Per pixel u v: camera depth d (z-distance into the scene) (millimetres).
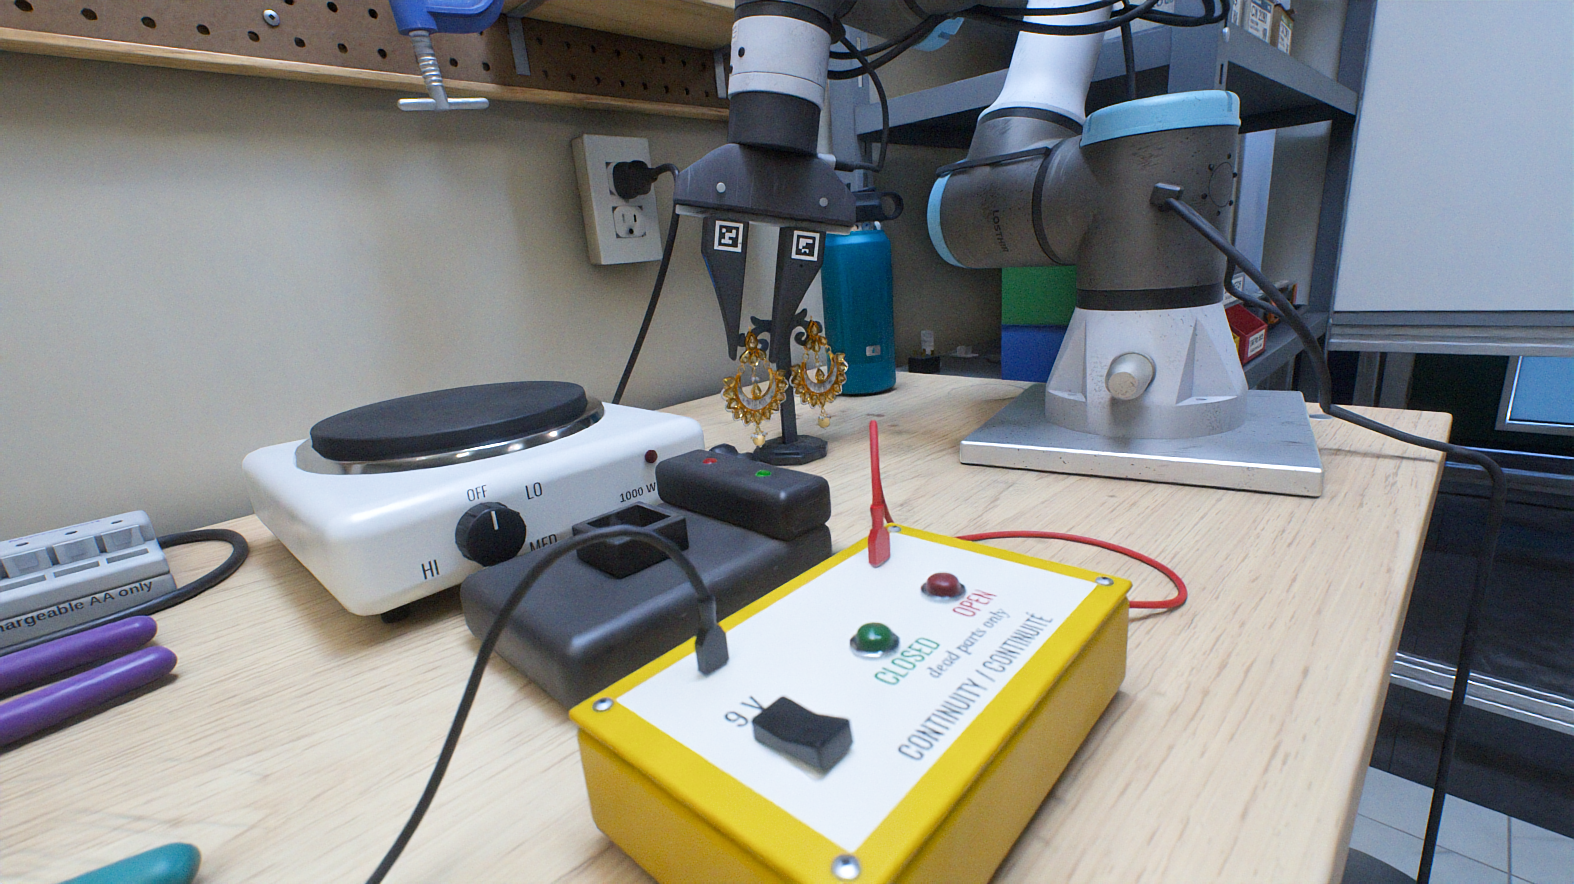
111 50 418
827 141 895
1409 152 1130
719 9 601
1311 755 204
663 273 622
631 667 253
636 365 735
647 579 281
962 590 223
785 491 305
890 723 167
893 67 968
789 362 521
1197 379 452
